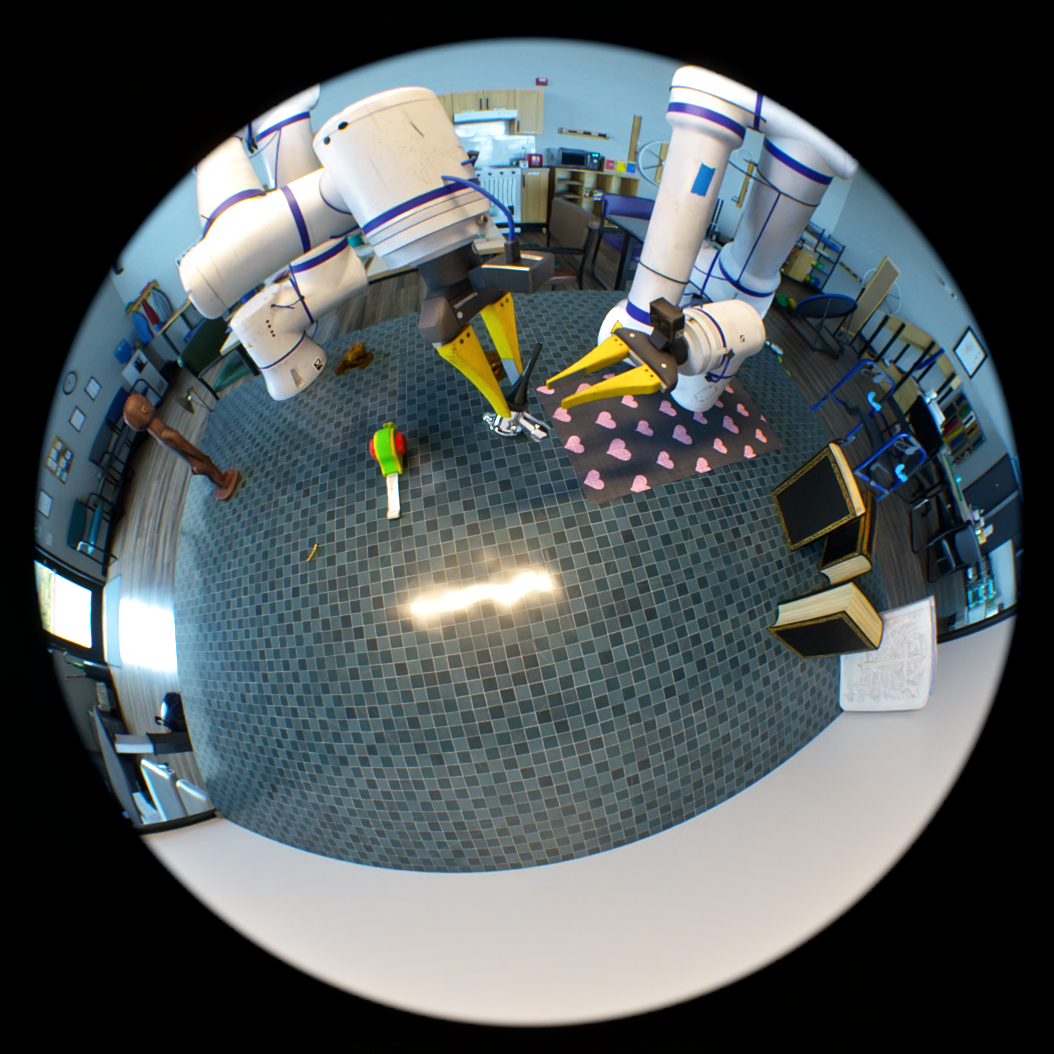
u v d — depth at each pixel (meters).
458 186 0.123
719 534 0.530
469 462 0.571
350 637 0.464
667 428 0.605
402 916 0.173
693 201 0.220
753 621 0.476
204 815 0.207
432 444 0.584
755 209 0.232
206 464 0.453
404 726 0.419
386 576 0.500
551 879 0.285
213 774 0.312
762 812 0.268
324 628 0.466
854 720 0.325
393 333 0.714
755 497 0.558
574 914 0.189
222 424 0.637
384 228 0.136
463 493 0.550
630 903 0.187
